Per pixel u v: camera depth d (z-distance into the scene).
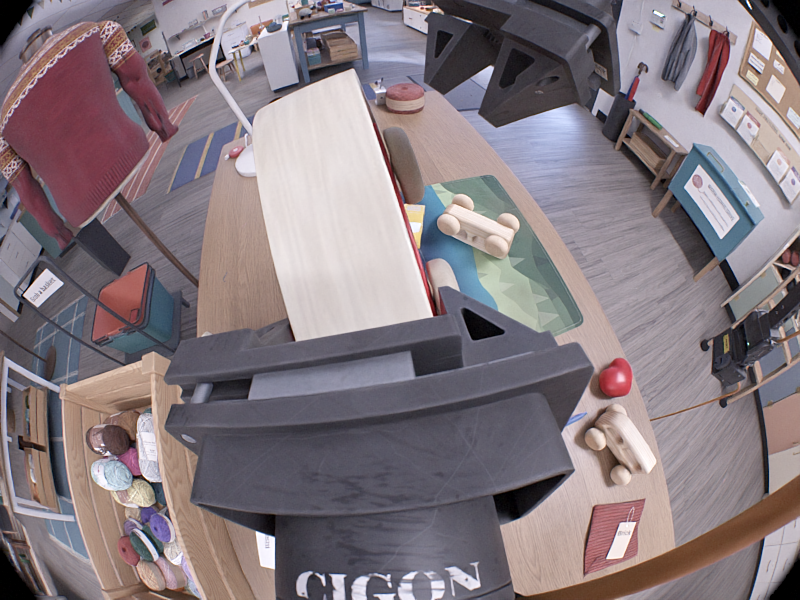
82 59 0.164
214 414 0.057
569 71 0.076
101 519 0.330
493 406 0.055
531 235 0.540
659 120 1.503
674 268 1.380
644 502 0.292
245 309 0.488
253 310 0.487
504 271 0.505
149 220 1.737
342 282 0.103
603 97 1.994
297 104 0.104
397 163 0.166
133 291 1.098
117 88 2.017
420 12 3.131
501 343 0.094
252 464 0.051
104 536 0.296
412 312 0.101
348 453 0.052
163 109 0.515
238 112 0.551
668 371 1.097
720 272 1.358
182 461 0.439
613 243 1.465
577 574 0.257
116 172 0.449
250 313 0.485
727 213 0.911
